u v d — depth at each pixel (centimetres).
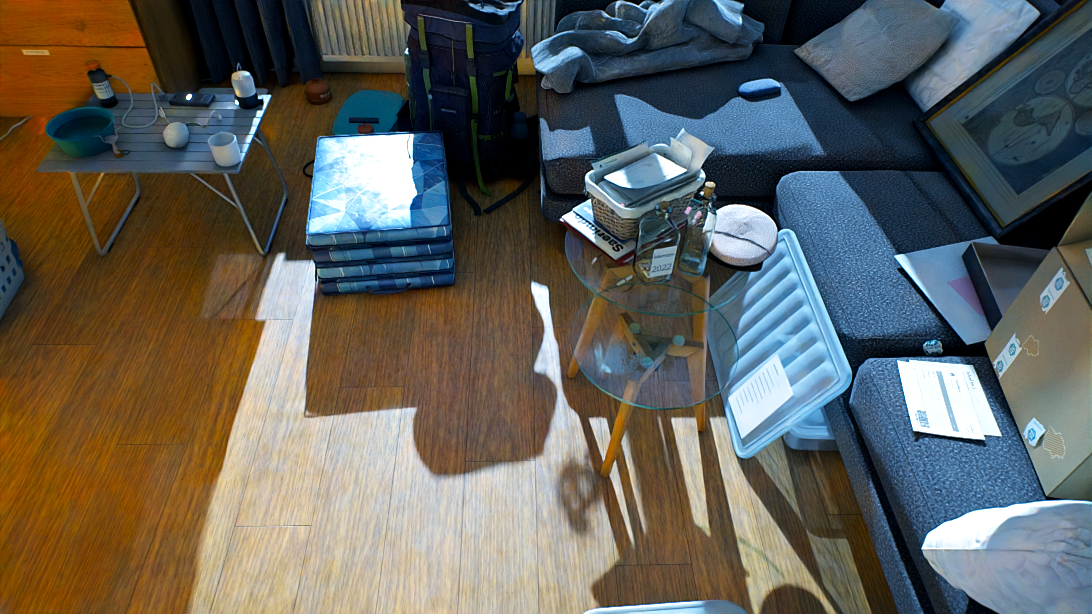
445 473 197.0
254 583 174.5
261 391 213.9
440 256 237.9
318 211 229.7
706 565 181.3
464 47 247.1
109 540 180.8
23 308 233.6
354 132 301.7
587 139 237.6
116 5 273.0
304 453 199.8
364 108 314.7
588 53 267.0
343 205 232.1
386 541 183.0
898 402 166.9
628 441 206.0
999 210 209.1
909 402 165.8
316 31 330.8
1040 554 100.3
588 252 261.2
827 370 183.6
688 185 189.6
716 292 236.9
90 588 172.4
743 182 238.7
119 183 280.0
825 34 272.6
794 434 195.4
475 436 205.5
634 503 192.6
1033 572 102.1
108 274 245.5
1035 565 101.6
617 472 198.9
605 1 279.3
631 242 193.1
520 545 183.4
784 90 260.3
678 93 256.7
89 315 232.4
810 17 291.2
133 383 214.4
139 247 255.3
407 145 256.5
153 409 208.3
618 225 188.8
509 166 284.3
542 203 248.1
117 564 176.7
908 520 154.0
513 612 171.8
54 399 209.6
